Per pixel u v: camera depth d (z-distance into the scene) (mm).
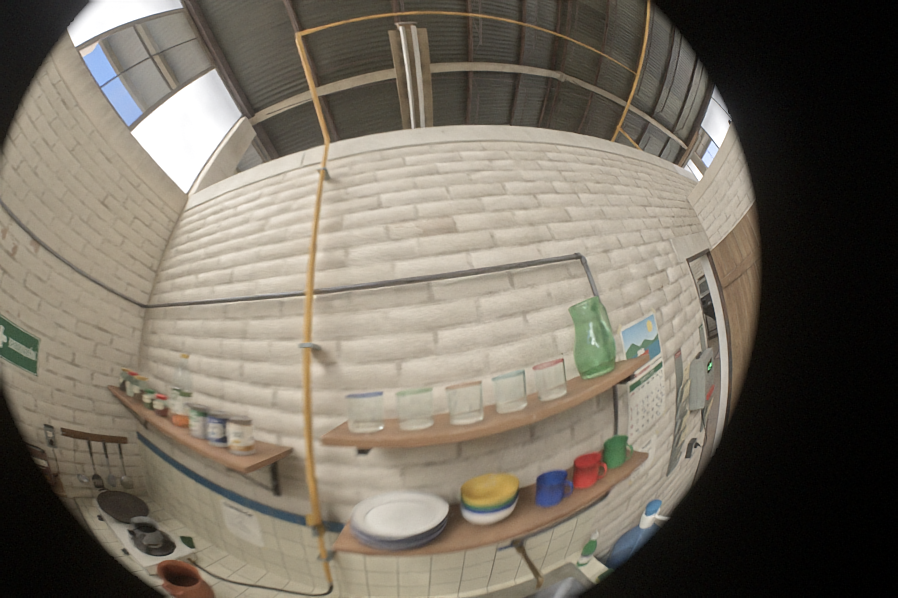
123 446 423
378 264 796
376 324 697
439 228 811
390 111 2859
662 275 464
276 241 942
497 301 652
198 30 929
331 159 1139
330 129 2919
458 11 1440
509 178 869
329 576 213
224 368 708
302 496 458
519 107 2932
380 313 712
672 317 366
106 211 666
